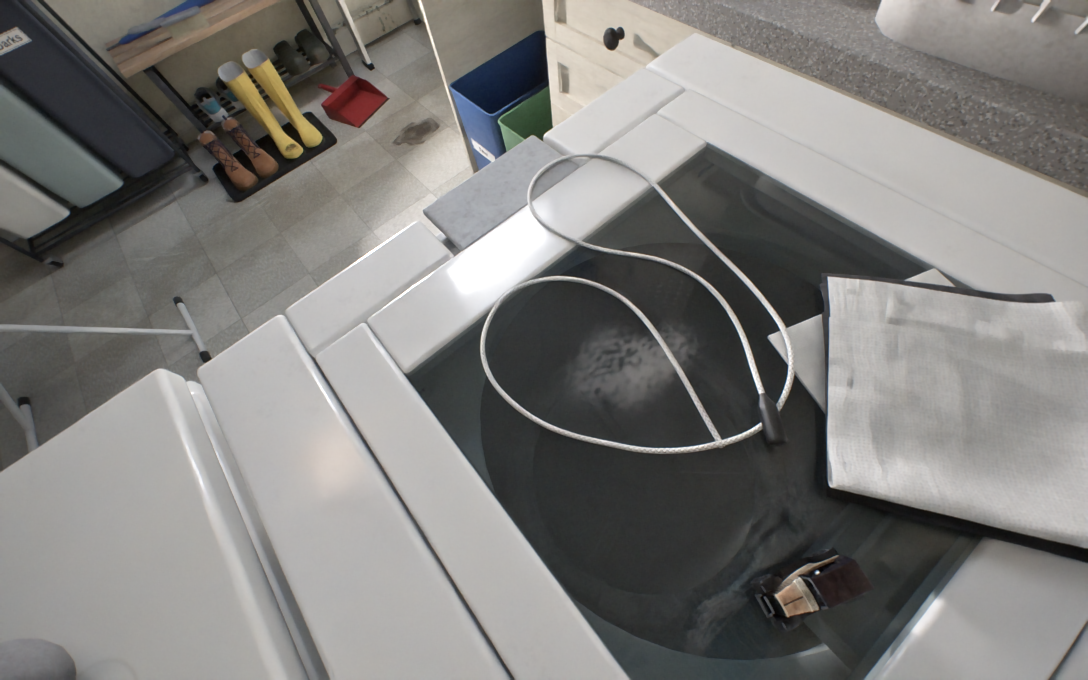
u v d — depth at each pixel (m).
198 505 0.316
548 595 0.258
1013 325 0.287
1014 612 0.227
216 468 0.348
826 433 0.276
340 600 0.274
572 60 0.854
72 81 1.494
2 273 1.864
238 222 1.817
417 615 0.265
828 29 0.474
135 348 1.572
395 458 0.310
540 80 1.611
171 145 1.771
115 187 1.769
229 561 0.295
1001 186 0.352
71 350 1.608
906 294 0.308
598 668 0.239
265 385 0.356
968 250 0.326
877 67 0.444
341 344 0.361
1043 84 0.389
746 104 0.436
